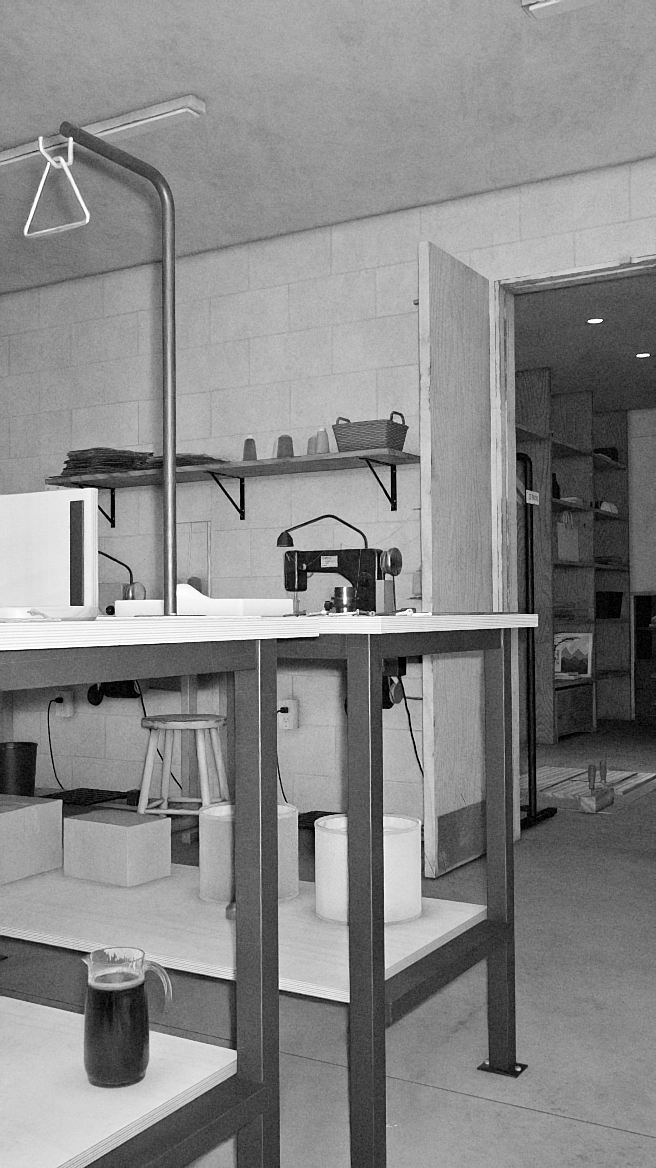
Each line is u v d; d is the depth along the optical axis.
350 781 1.670
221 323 4.822
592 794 4.812
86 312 5.217
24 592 1.962
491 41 3.094
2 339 5.494
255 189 4.163
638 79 3.323
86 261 4.997
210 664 1.327
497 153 3.853
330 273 4.549
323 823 2.170
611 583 8.838
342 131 3.666
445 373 3.747
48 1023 1.553
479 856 3.953
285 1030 2.323
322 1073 2.105
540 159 3.907
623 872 3.695
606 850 4.035
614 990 2.551
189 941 1.935
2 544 1.991
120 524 5.092
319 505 4.557
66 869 2.429
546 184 4.089
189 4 2.894
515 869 3.750
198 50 3.131
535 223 4.108
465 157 3.884
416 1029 2.323
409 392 4.358
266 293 4.706
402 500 4.366
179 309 4.939
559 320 6.081
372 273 4.450
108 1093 1.325
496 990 2.110
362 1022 1.654
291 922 2.049
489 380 4.080
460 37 3.071
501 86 3.360
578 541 8.064
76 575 1.896
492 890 2.118
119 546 5.092
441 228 4.300
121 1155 1.210
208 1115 1.305
